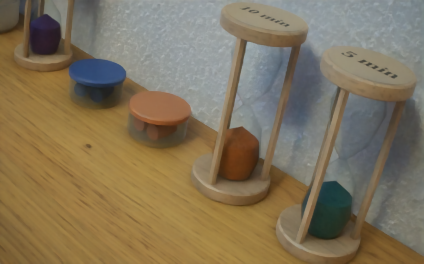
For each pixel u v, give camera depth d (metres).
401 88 0.312
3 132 0.434
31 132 0.441
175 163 0.439
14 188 0.379
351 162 0.416
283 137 0.451
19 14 0.644
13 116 0.456
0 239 0.335
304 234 0.364
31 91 0.496
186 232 0.373
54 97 0.493
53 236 0.347
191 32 0.487
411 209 0.392
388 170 0.398
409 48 0.365
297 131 0.441
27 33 0.519
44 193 0.381
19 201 0.369
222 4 0.458
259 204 0.412
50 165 0.409
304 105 0.431
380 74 0.321
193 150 0.459
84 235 0.354
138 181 0.412
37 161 0.410
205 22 0.474
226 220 0.391
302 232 0.363
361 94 0.313
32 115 0.462
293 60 0.379
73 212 0.370
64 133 0.448
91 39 0.577
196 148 0.462
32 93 0.493
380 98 0.312
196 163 0.427
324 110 0.421
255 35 0.351
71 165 0.414
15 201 0.368
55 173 0.402
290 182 0.443
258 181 0.420
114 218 0.373
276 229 0.386
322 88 0.417
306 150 0.440
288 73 0.384
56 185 0.391
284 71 0.435
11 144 0.422
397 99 0.315
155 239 0.362
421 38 0.358
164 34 0.508
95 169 0.415
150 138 0.456
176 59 0.506
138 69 0.542
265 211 0.407
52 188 0.387
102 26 0.561
